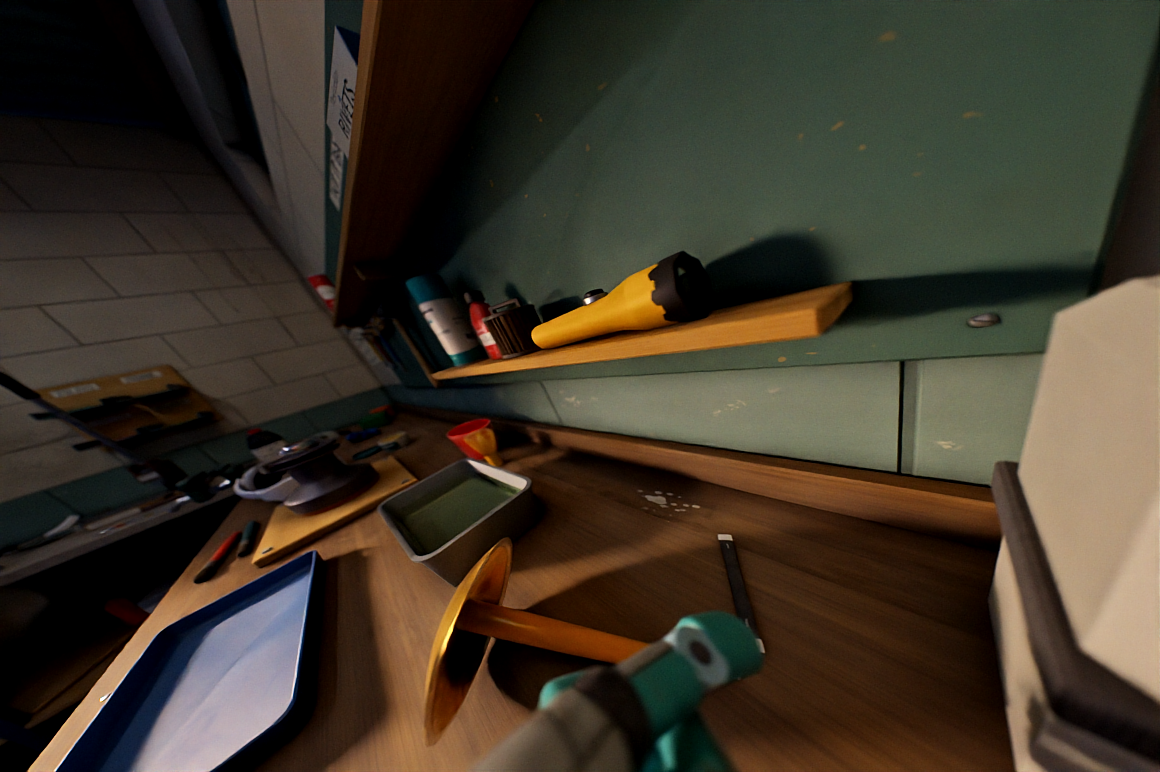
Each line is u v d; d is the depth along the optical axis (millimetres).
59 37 1008
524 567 321
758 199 195
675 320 212
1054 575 101
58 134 1186
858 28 138
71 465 1228
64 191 1198
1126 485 70
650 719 86
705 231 225
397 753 195
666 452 389
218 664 304
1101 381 81
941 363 196
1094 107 115
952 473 224
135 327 1317
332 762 200
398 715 217
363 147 302
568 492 439
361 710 227
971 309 162
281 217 1198
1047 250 138
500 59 250
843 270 187
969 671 161
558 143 262
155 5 794
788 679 178
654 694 91
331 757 203
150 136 1326
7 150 1121
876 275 179
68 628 1236
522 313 350
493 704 207
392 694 232
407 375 1201
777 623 207
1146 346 72
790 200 185
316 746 212
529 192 312
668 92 195
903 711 154
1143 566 66
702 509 331
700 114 191
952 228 152
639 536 319
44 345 1182
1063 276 139
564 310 377
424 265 562
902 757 141
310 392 1706
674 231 240
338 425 1794
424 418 1369
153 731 253
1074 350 96
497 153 311
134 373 1313
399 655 262
